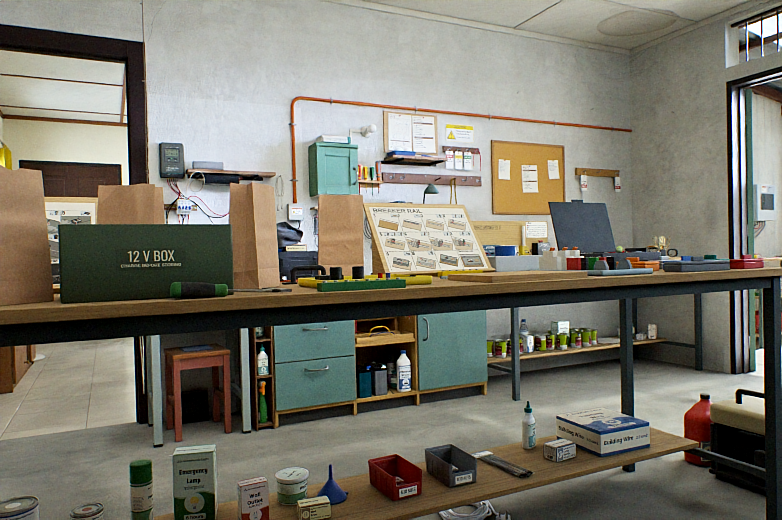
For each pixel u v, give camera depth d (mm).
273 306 1111
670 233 4615
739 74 4079
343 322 3293
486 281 1391
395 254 1801
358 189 3677
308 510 1574
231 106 3477
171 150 3283
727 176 4179
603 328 4805
